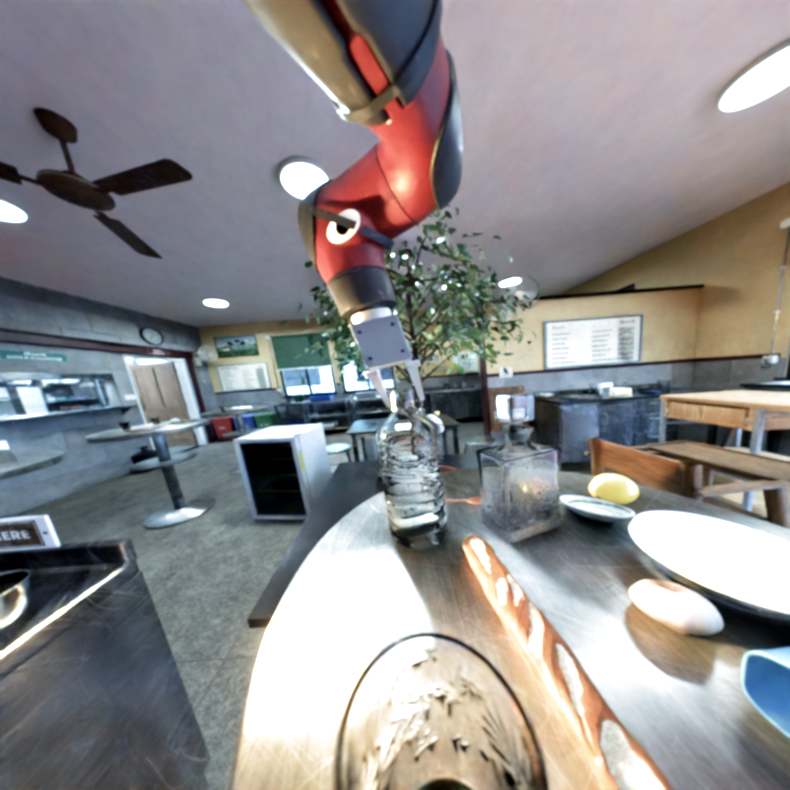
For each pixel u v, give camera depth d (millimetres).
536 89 1118
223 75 984
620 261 3158
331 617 261
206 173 1421
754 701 172
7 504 2221
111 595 445
